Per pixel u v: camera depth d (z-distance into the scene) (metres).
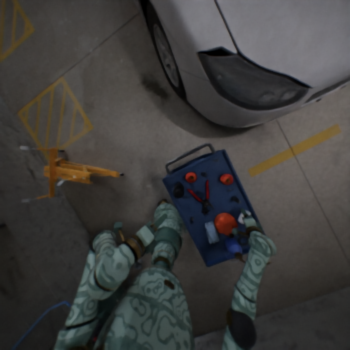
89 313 0.363
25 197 1.308
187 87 0.906
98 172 1.508
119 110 1.481
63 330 0.334
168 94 1.406
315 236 1.435
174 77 1.210
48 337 0.993
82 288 0.387
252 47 0.555
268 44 0.548
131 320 0.412
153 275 0.580
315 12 0.510
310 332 1.326
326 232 1.418
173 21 0.600
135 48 1.382
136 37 1.368
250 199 1.456
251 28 0.534
